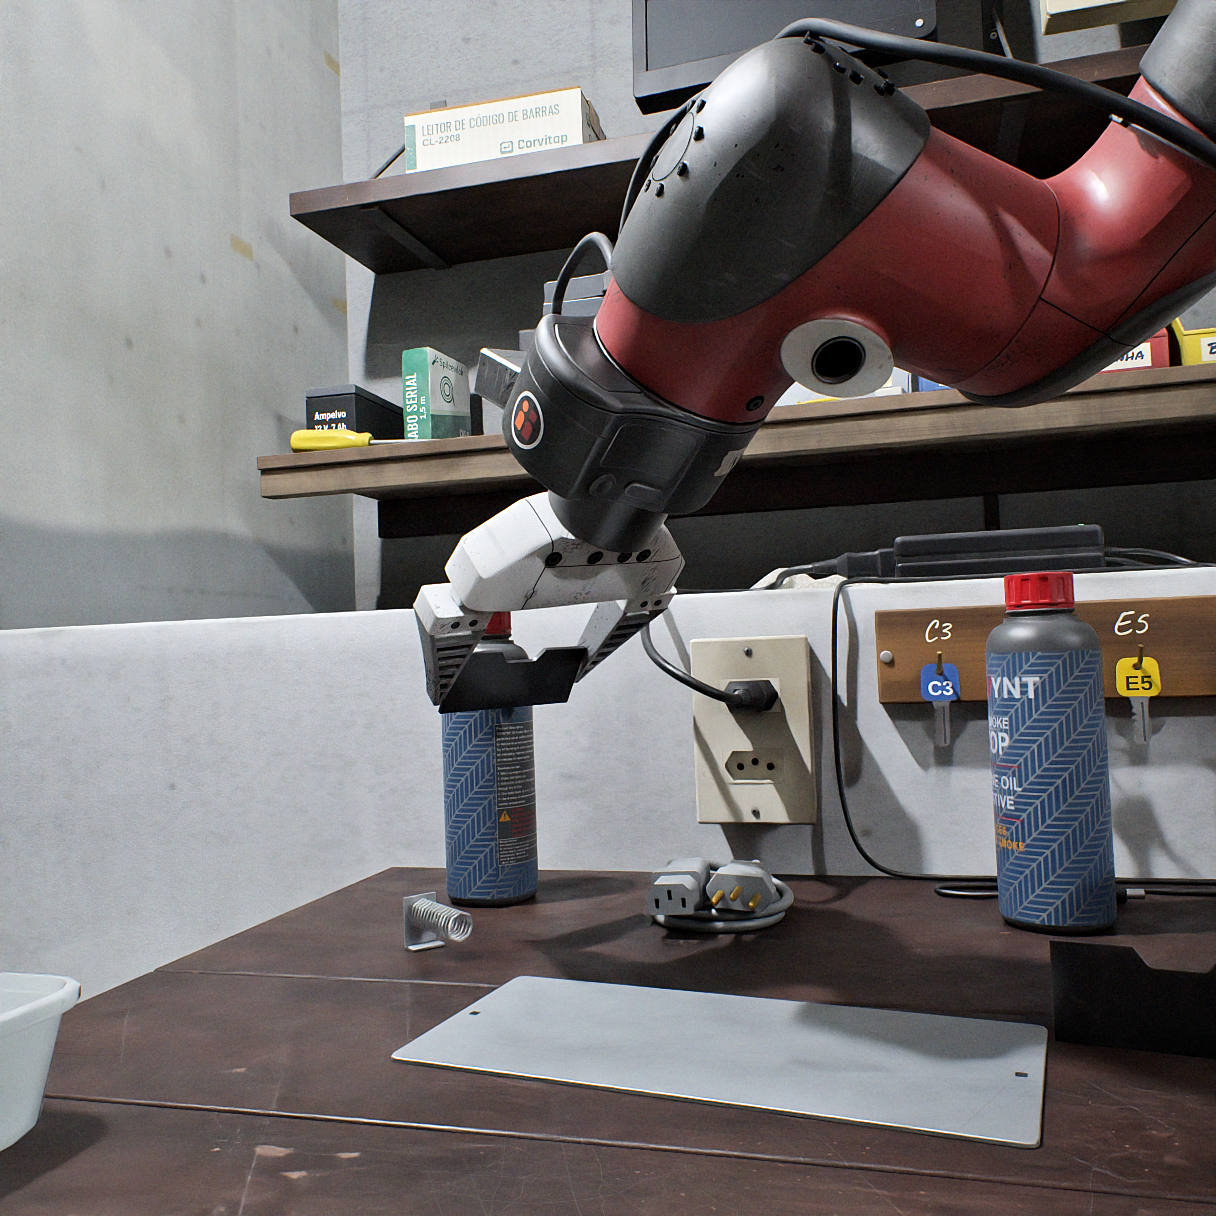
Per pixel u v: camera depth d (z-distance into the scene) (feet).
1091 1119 1.084
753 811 2.213
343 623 2.632
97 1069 1.324
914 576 2.353
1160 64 1.258
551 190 4.089
